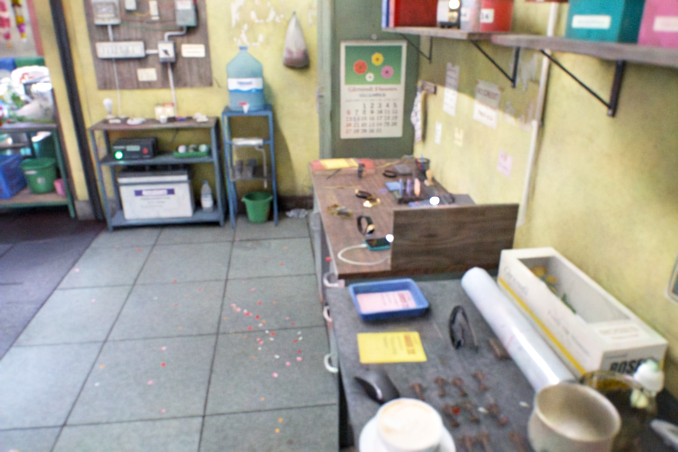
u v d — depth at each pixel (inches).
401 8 80.64
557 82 50.40
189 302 106.48
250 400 79.00
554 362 35.64
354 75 97.56
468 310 47.54
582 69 46.03
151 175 137.92
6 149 161.40
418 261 58.68
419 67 98.84
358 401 36.18
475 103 71.72
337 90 98.51
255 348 91.66
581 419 27.70
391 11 81.98
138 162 134.09
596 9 30.82
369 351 41.65
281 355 89.77
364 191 82.69
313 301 107.05
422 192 84.59
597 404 26.56
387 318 46.31
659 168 37.10
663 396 36.20
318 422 74.69
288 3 133.34
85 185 146.07
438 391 37.13
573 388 27.34
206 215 145.90
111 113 134.47
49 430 72.31
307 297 108.58
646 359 35.92
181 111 141.21
